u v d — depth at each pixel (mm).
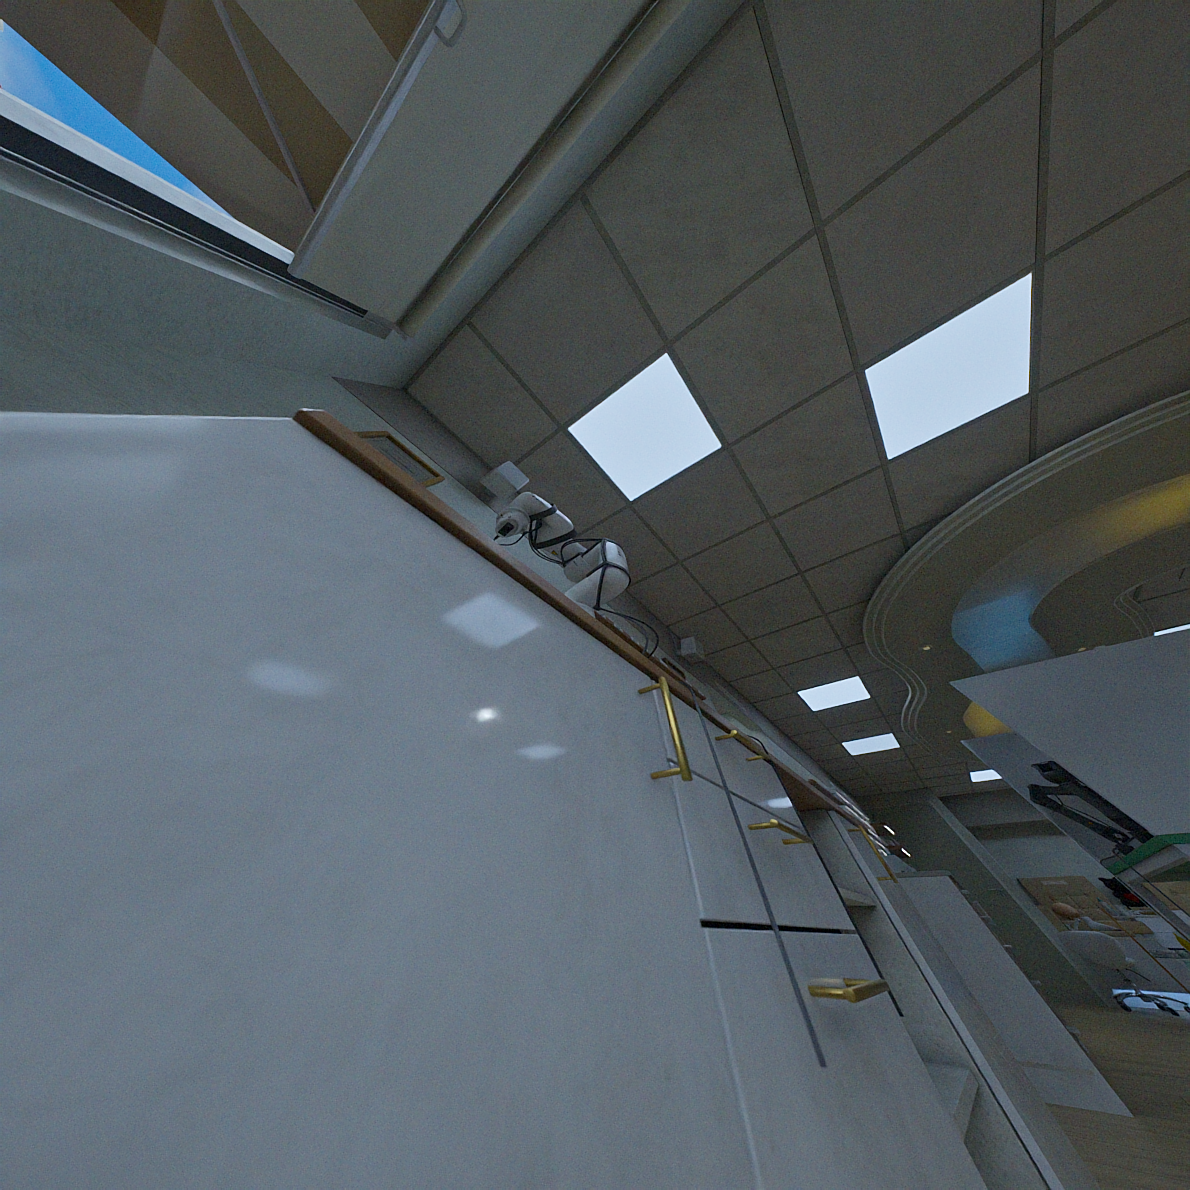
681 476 1802
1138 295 1275
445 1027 114
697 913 248
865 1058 300
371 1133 92
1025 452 1691
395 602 211
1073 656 1771
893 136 1031
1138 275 1237
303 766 128
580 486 1855
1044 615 2320
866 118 1009
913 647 2598
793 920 358
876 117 1008
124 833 91
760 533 2056
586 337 1392
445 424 1639
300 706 139
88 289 541
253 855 106
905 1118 290
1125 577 2068
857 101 989
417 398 1561
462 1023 118
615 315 1341
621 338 1392
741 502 1910
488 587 303
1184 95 973
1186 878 1681
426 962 121
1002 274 1240
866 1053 307
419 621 216
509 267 1243
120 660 109
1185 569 2189
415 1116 99
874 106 994
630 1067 150
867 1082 280
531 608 340
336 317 947
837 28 910
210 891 96
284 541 179
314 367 1039
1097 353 1402
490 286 1276
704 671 2776
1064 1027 1459
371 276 854
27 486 118
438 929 129
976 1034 646
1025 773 2277
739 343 1397
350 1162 87
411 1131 97
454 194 804
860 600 2451
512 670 257
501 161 811
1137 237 1170
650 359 1437
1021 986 1581
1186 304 1291
